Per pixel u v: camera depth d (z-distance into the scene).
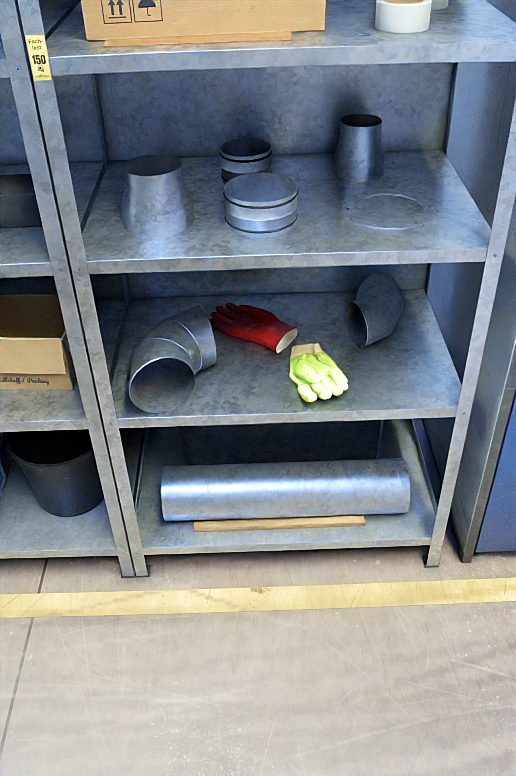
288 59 1.248
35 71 1.247
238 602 2.065
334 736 1.756
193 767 1.706
